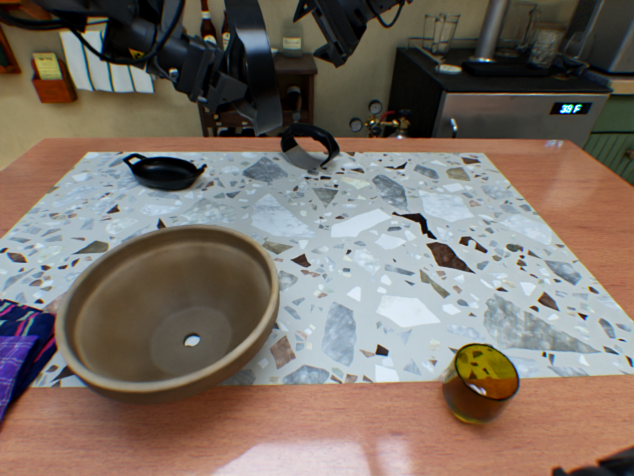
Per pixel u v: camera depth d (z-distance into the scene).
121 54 0.408
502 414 0.472
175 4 0.406
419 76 1.403
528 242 0.756
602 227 0.804
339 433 0.451
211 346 0.535
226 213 0.818
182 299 0.588
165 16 0.411
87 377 0.369
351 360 0.532
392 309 0.609
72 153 1.043
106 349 0.469
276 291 0.466
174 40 0.426
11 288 0.628
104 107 1.746
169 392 0.369
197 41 0.445
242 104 0.509
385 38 1.651
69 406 0.469
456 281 0.663
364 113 1.874
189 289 0.593
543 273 0.683
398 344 0.555
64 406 0.469
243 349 0.399
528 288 0.652
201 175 0.952
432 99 1.291
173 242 0.580
